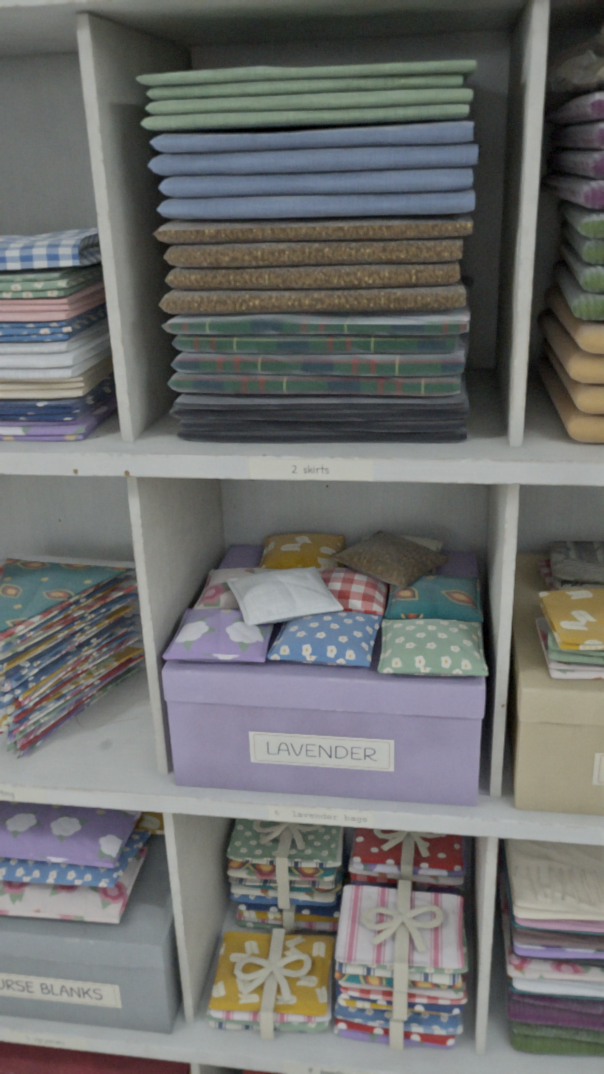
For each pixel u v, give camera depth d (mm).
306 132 674
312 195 699
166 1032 1033
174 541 914
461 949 980
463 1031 1026
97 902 1014
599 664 817
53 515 1150
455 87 661
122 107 737
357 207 688
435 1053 1003
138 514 810
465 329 707
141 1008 1024
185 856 988
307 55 911
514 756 871
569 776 827
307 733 851
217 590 947
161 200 843
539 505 1051
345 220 710
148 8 666
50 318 749
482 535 1075
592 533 1055
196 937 1044
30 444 789
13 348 766
